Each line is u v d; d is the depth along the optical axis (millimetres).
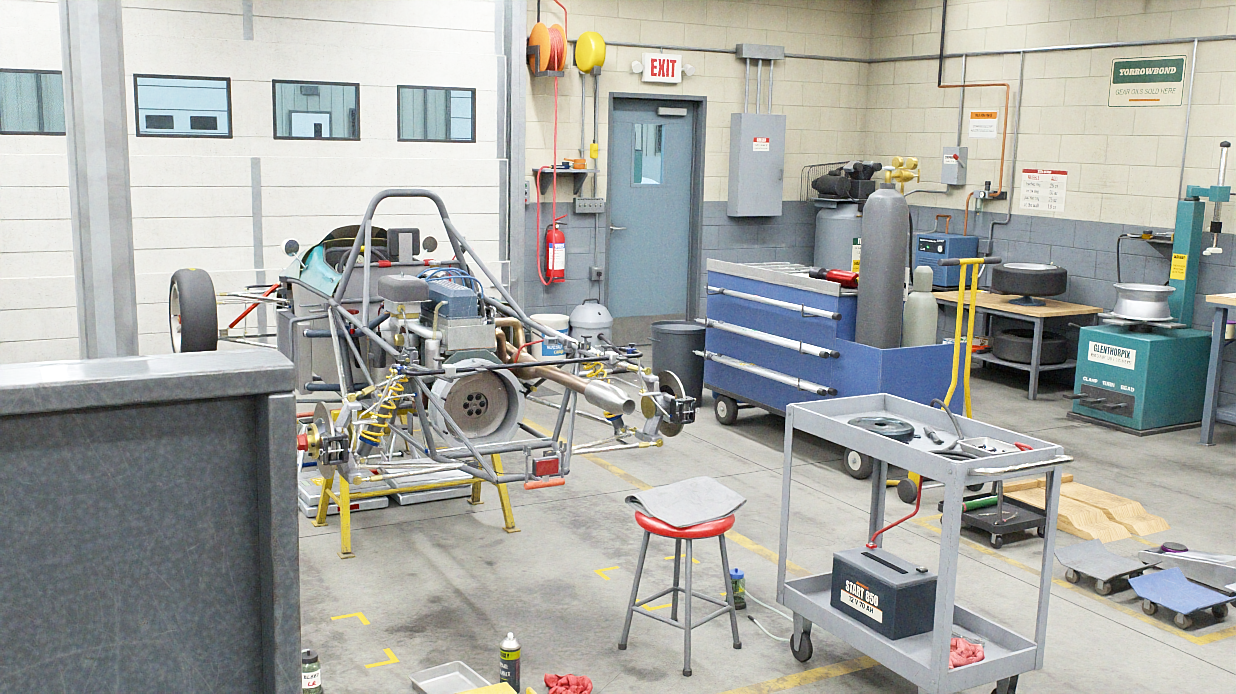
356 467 3881
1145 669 3854
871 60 10034
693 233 9612
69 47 510
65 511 465
